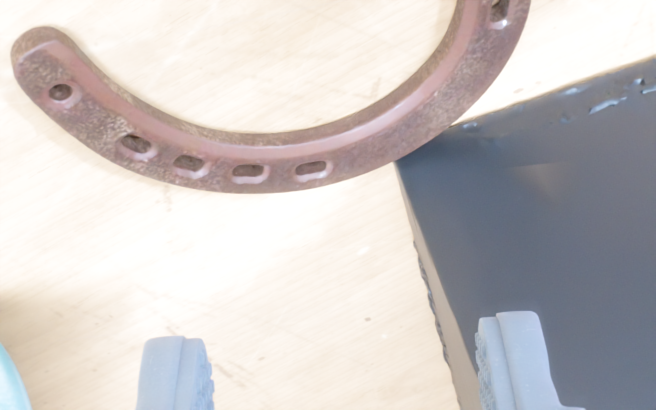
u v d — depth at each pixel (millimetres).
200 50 416
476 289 432
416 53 442
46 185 441
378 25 428
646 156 449
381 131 452
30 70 391
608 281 425
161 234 473
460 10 426
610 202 441
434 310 541
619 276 425
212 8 405
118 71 413
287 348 545
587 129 460
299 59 430
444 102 449
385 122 450
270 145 446
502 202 449
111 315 499
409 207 467
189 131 432
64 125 411
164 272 489
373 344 559
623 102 463
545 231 440
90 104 407
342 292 527
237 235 485
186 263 489
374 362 570
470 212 449
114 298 492
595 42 462
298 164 453
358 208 492
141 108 419
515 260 435
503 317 273
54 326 495
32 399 524
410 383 589
